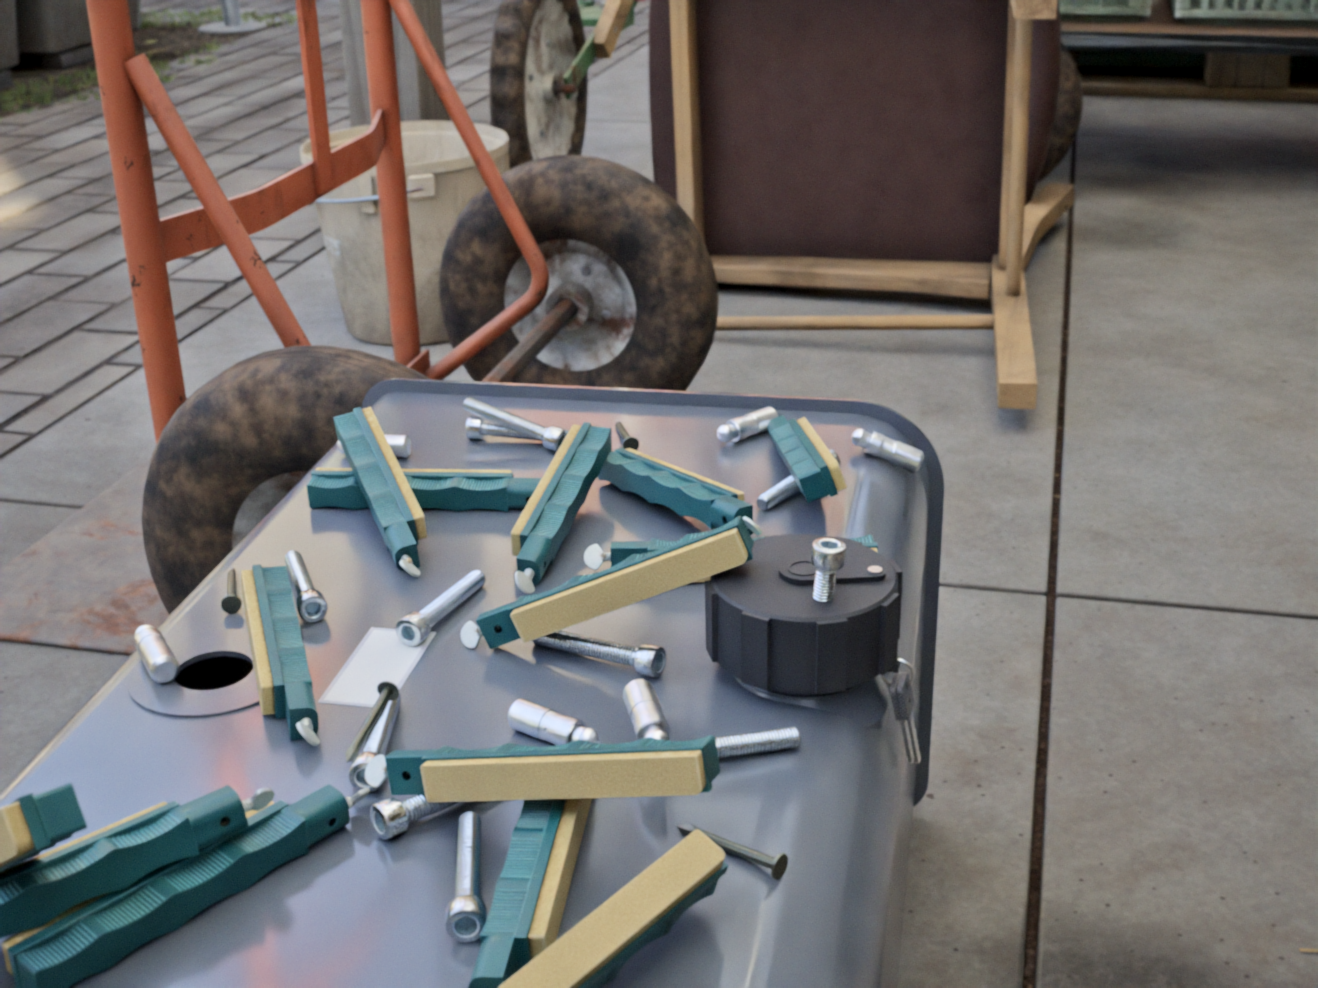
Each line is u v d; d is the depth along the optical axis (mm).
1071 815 952
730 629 589
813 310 1844
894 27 1767
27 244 2204
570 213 1402
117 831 485
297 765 565
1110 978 823
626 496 767
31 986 453
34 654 1157
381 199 1400
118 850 475
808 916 492
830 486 712
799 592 589
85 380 1696
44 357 1769
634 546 686
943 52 1766
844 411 858
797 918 489
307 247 2151
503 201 1377
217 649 639
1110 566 1244
